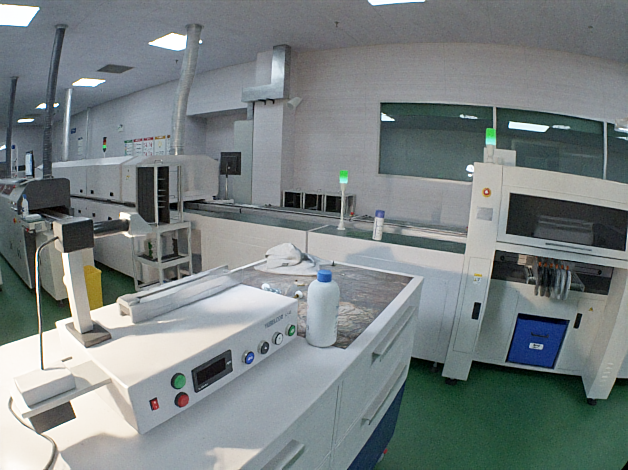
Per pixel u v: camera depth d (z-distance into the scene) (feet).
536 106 11.624
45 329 7.967
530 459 4.157
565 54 10.322
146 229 2.071
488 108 13.065
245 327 2.136
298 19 12.265
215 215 10.623
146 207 9.855
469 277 6.341
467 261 6.327
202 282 2.534
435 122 16.556
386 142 21.508
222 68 19.783
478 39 11.934
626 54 7.847
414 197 15.190
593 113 10.200
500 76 12.210
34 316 8.561
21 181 9.862
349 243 8.117
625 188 4.508
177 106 13.017
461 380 7.056
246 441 1.553
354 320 3.082
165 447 1.418
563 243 5.257
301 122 17.564
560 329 6.174
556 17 7.782
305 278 4.205
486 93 12.705
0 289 9.795
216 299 2.549
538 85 11.373
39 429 1.069
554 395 5.802
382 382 3.392
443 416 5.865
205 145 24.148
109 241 13.050
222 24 12.606
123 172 11.972
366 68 15.318
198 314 2.268
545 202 6.338
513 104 12.165
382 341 3.023
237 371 2.092
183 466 1.311
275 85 16.103
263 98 16.587
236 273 2.855
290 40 14.937
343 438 2.625
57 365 1.316
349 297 3.634
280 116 16.813
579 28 7.810
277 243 9.176
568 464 3.686
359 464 3.353
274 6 10.972
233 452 1.461
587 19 6.948
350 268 4.654
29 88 17.503
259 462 1.488
